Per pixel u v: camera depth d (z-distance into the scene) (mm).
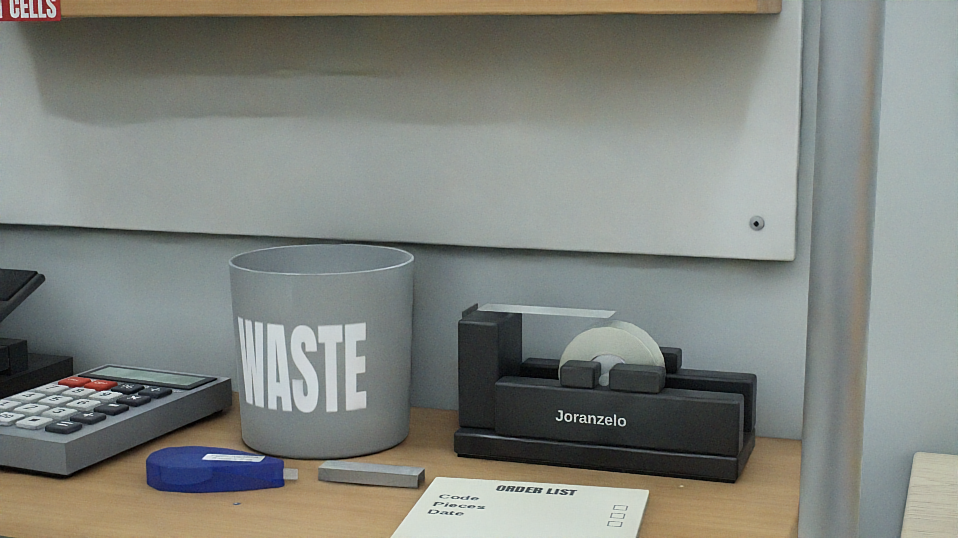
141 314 926
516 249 837
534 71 802
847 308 445
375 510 689
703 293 806
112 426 762
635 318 821
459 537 639
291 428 763
